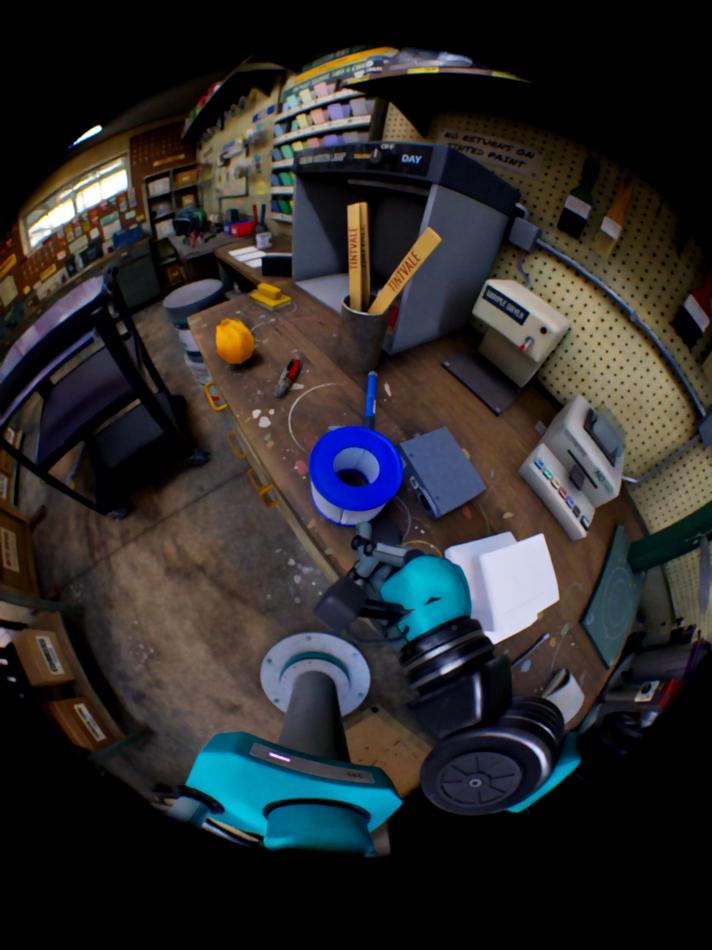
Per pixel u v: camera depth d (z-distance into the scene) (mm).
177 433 978
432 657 104
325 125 338
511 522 348
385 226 577
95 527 958
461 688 78
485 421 450
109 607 757
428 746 594
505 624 188
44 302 917
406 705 89
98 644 605
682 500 219
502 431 444
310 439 386
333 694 569
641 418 306
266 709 685
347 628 99
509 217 313
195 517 1125
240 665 793
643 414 298
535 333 314
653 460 298
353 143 210
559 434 357
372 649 911
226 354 396
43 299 934
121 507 979
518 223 304
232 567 1034
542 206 245
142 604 832
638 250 128
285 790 94
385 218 555
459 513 349
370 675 840
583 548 328
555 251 294
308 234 533
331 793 98
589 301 307
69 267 1076
